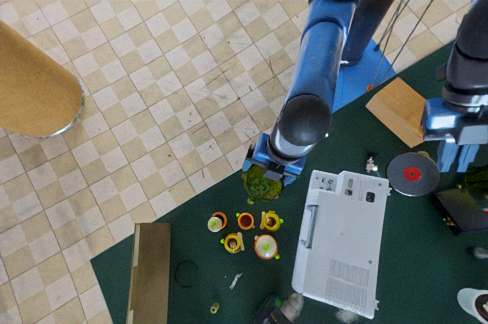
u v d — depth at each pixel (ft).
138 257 2.391
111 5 7.095
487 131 1.329
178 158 6.140
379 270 2.874
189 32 6.750
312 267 2.518
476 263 2.820
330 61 1.399
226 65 6.479
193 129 6.245
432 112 1.415
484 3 1.154
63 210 6.165
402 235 2.918
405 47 6.086
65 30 7.074
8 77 5.093
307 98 1.218
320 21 1.625
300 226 3.032
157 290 2.761
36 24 7.167
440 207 2.813
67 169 6.353
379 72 5.107
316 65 1.359
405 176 3.012
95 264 3.193
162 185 6.050
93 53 6.890
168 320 2.989
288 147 1.421
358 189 2.616
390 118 3.004
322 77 1.313
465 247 2.852
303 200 3.085
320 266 2.513
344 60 5.069
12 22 7.225
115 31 6.951
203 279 3.030
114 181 6.185
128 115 6.482
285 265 2.968
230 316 2.930
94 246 5.932
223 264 3.038
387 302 2.816
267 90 6.243
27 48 5.459
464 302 2.684
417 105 2.876
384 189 2.594
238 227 3.101
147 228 2.579
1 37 4.983
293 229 3.033
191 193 5.942
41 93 5.658
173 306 3.011
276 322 2.209
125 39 6.885
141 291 2.434
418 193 2.964
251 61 6.430
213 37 6.658
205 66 6.532
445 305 2.775
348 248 2.521
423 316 2.772
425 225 2.918
